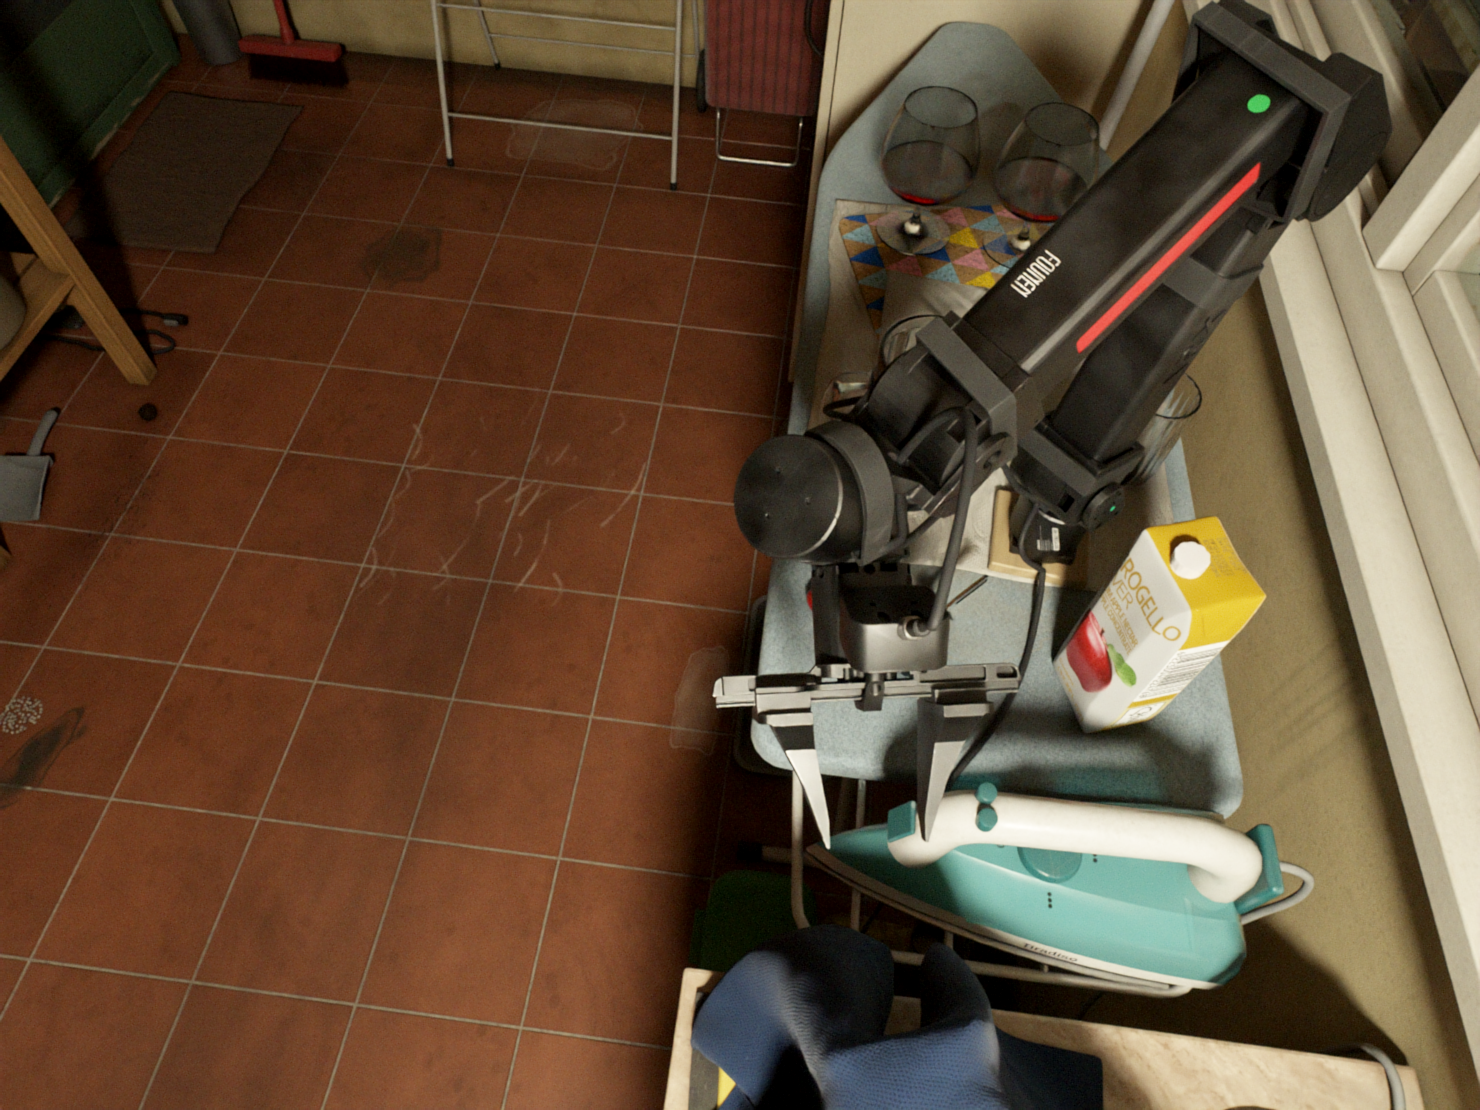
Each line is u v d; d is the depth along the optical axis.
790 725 0.496
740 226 2.423
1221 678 0.765
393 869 1.510
